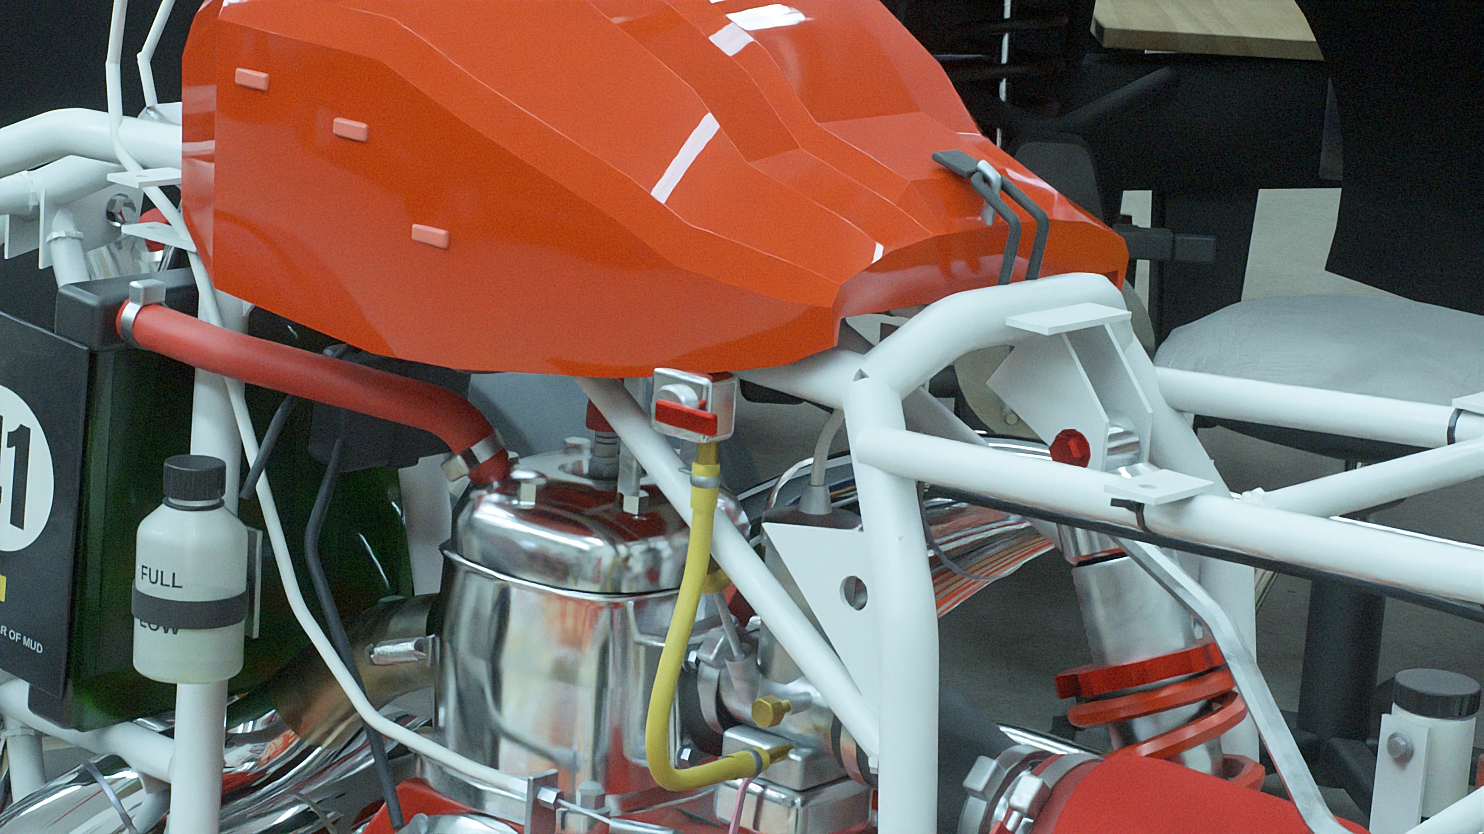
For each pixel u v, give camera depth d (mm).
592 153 1631
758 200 1618
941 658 3548
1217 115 3282
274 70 1727
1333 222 5894
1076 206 1720
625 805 1793
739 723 1759
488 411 2531
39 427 1916
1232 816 1503
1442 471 1540
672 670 1630
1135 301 2966
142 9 2751
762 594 1622
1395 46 3202
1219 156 3291
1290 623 3735
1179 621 1638
